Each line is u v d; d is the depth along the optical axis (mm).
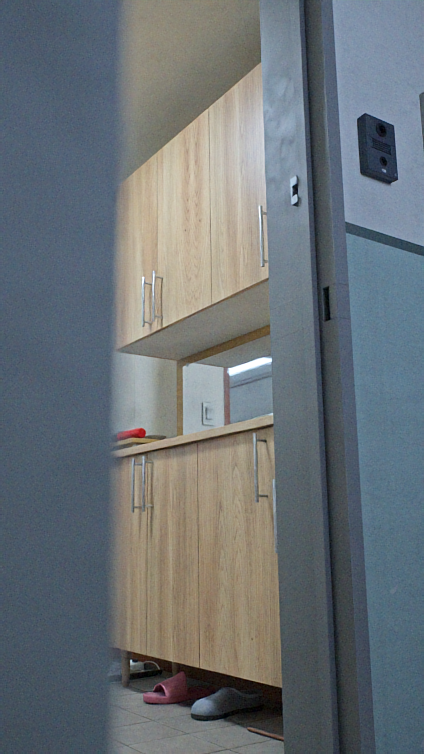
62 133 77
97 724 67
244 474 2224
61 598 68
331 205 1462
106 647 69
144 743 2019
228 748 1958
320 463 1386
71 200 76
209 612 2297
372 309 1477
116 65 82
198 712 2266
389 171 1550
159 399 3430
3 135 74
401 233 1576
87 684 67
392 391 1466
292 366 1508
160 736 2088
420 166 1661
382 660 1317
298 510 1444
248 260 2364
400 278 1546
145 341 2969
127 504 2822
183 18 2508
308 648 1379
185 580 2429
